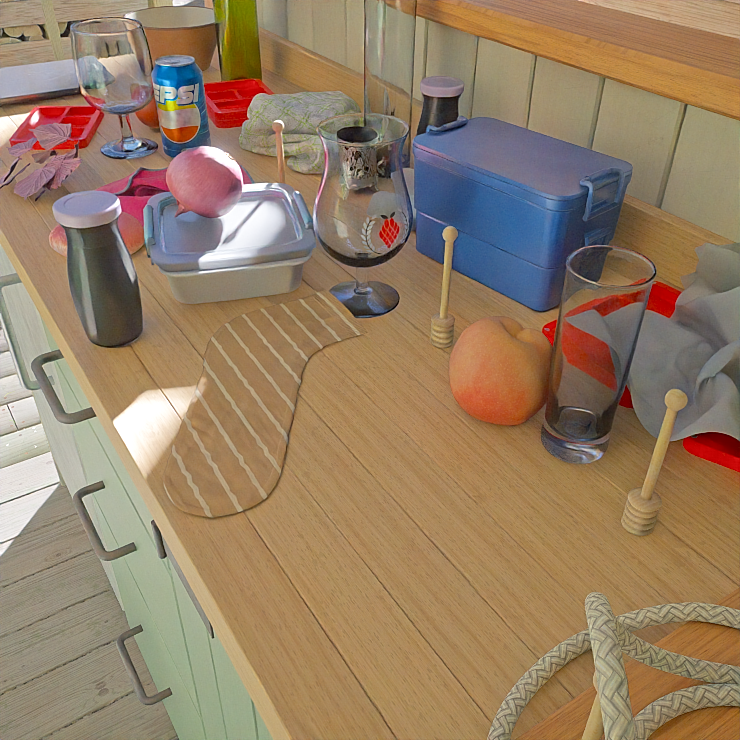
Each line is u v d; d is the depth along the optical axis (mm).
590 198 656
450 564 481
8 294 1323
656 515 497
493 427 587
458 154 719
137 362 653
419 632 442
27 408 2025
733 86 634
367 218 645
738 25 1454
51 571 1596
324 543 494
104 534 1212
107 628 1487
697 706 386
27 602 1535
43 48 3460
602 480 542
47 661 1430
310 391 622
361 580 471
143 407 604
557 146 737
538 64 845
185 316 712
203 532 501
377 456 560
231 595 461
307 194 937
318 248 824
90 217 592
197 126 993
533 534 501
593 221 691
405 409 604
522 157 714
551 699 410
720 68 659
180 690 967
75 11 3455
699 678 395
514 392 546
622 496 530
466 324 704
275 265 698
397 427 587
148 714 1348
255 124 993
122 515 912
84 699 1371
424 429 585
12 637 1471
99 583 1571
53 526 1694
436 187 748
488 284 753
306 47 1260
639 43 727
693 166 722
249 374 636
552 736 379
